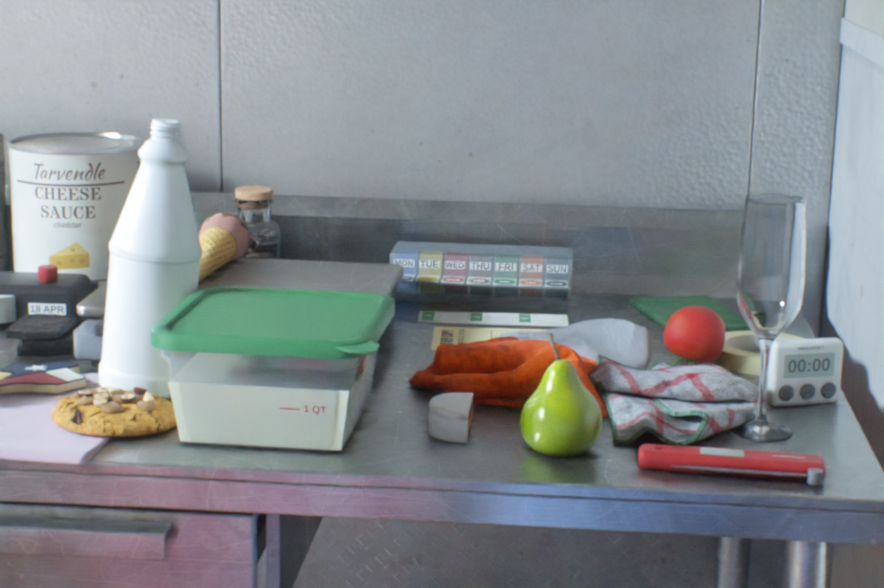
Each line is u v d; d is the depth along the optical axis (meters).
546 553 2.201
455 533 2.206
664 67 2.046
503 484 1.384
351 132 2.098
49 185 1.917
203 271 1.819
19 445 1.431
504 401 1.569
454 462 1.426
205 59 2.093
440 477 1.390
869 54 1.803
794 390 1.598
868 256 1.781
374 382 1.656
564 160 2.082
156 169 1.546
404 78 2.076
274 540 1.456
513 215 2.062
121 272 1.553
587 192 2.089
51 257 1.936
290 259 2.090
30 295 1.813
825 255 2.082
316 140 2.104
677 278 2.052
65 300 1.813
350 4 2.061
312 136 2.103
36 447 1.423
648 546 2.187
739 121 2.053
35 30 2.103
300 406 1.429
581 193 2.090
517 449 1.463
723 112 2.052
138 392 1.521
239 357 1.519
